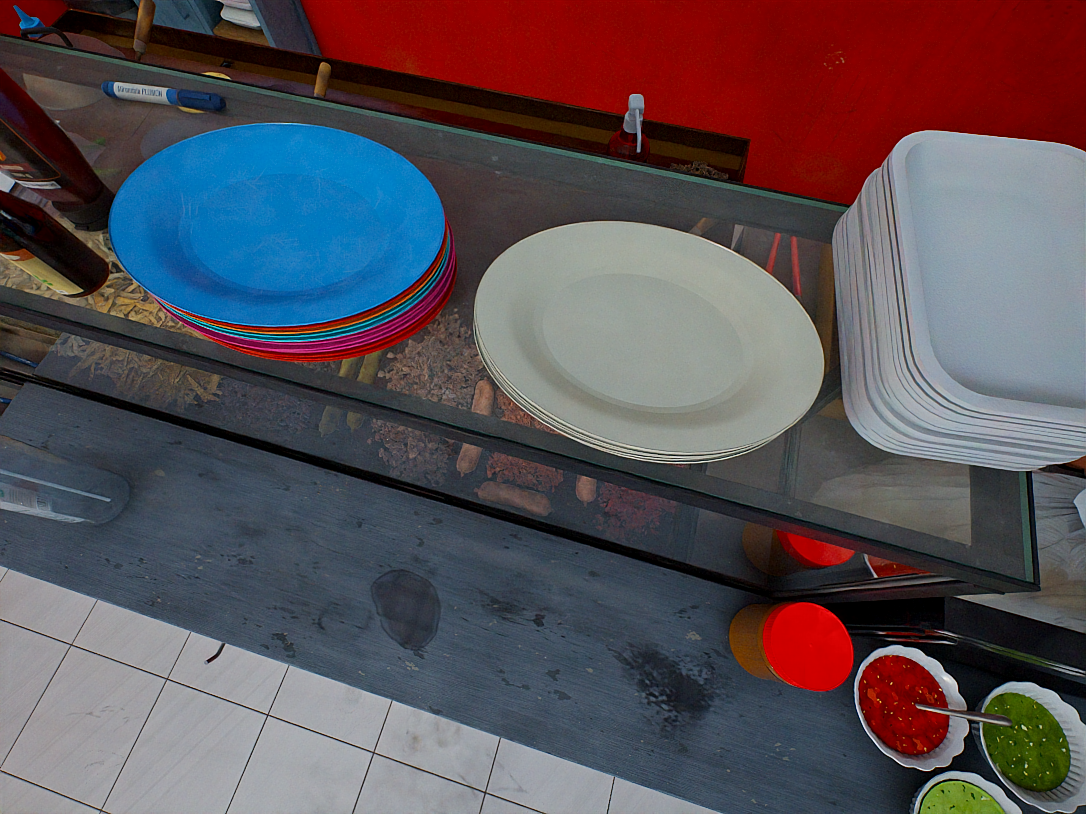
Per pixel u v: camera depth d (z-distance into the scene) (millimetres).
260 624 685
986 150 367
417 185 399
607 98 2033
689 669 660
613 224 418
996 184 376
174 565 715
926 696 605
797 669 525
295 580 706
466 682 657
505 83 2134
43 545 727
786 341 378
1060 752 587
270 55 1158
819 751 625
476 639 676
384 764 1487
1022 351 327
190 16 2104
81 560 719
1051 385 317
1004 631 451
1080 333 331
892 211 350
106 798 1463
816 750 625
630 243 414
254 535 730
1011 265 352
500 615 687
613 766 621
